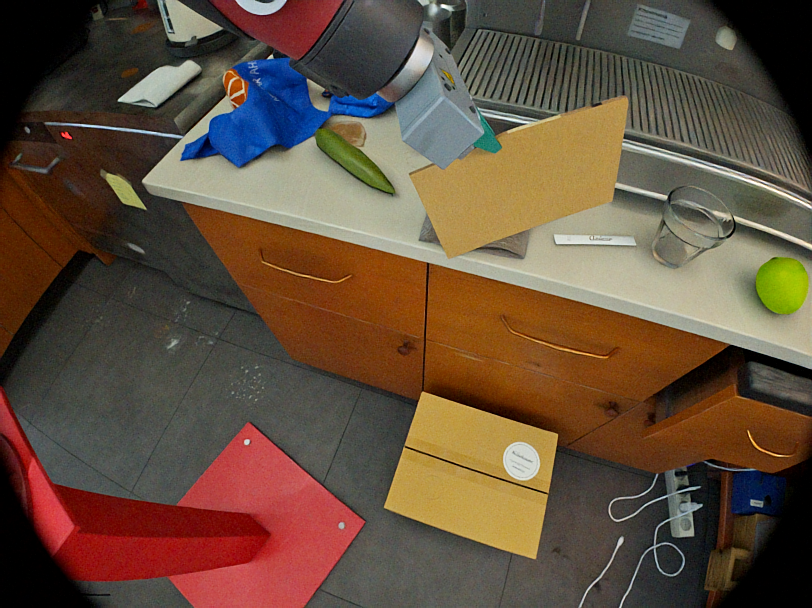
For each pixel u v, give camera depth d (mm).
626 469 1131
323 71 241
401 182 551
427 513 801
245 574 1001
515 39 564
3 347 1273
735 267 459
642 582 963
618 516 1062
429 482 834
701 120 452
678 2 445
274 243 663
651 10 472
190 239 1063
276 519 1080
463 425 896
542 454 856
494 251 478
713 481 1090
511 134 332
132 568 538
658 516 1053
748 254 470
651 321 499
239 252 738
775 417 451
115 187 949
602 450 1016
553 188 399
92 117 685
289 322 977
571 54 538
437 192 379
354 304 761
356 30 213
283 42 217
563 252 477
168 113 636
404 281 626
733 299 434
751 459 588
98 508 496
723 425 519
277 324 1022
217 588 980
